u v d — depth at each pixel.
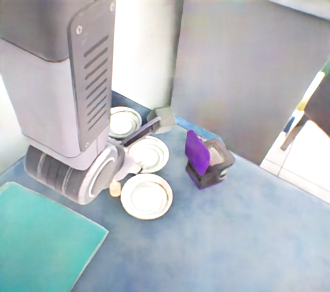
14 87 0.145
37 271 0.427
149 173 0.562
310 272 0.463
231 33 0.810
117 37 0.694
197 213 0.514
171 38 0.945
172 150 0.604
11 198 0.497
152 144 0.595
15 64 0.129
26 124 0.170
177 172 0.569
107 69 0.154
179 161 0.587
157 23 0.822
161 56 0.948
